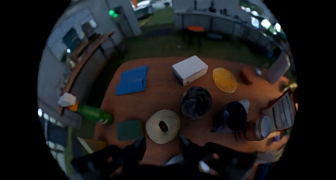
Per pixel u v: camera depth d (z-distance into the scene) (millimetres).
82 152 777
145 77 358
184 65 306
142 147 89
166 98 304
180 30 2095
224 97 269
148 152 221
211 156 62
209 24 1716
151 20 3372
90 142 164
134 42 2149
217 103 264
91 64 1431
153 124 232
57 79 567
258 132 99
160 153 216
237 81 288
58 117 551
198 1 1182
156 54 1623
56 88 506
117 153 59
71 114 908
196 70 287
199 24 1806
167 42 1813
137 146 78
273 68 192
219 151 51
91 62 1419
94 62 1512
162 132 225
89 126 1054
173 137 214
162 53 1610
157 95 315
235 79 291
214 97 276
